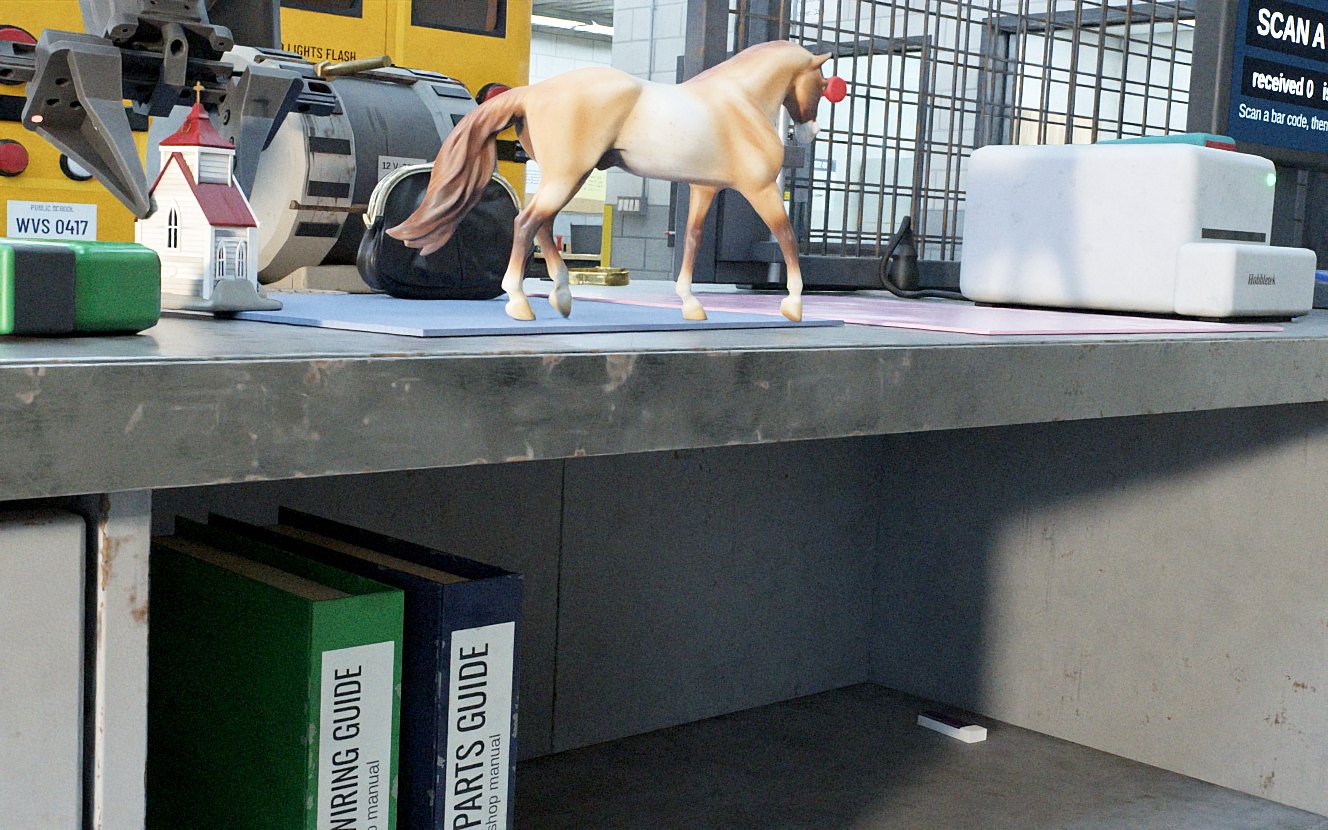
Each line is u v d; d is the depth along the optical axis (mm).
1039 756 1419
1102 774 1376
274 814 769
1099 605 1443
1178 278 1171
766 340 712
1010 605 1514
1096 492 1441
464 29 6395
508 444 589
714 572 1481
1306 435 1297
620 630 1411
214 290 697
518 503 1320
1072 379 827
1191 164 1166
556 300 766
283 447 528
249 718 784
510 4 6525
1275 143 1779
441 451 570
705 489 1462
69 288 548
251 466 521
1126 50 1787
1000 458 1517
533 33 13395
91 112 706
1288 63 1778
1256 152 1754
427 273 904
